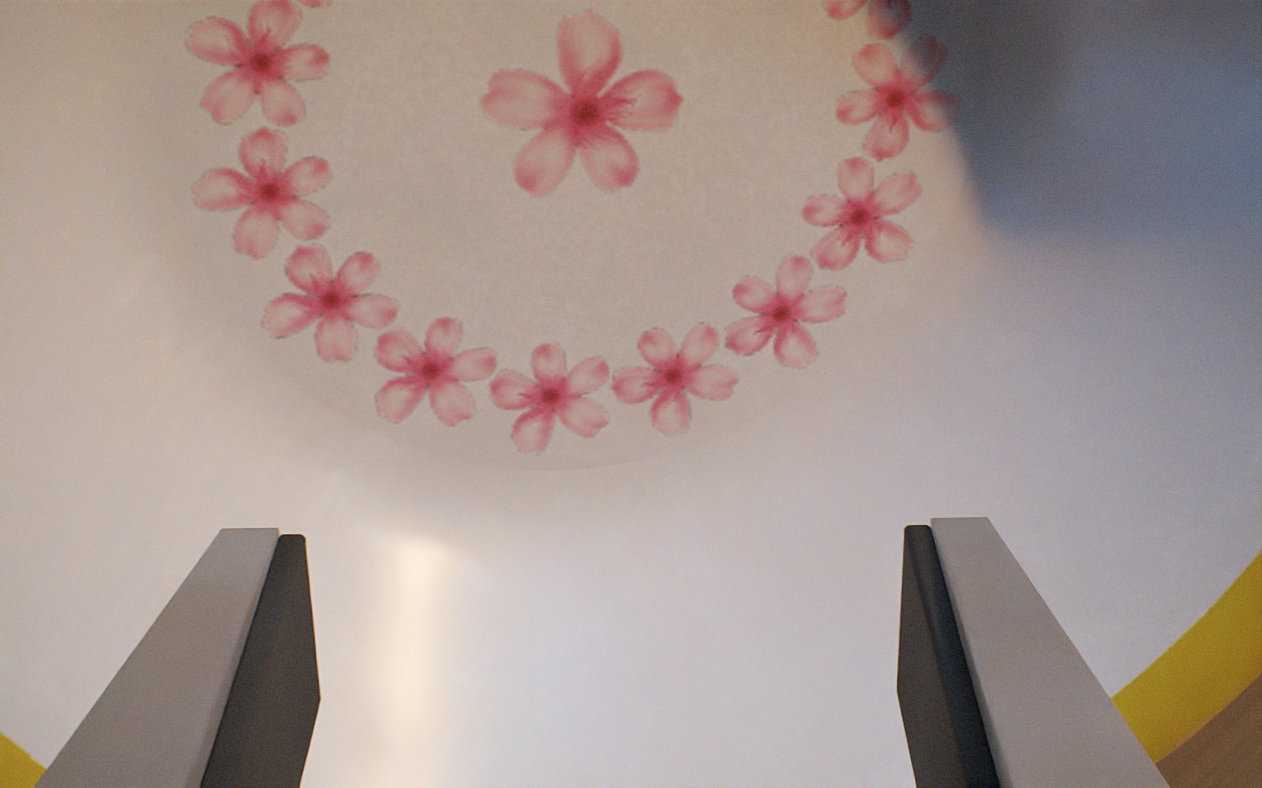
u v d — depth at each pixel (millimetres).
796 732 279
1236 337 262
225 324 263
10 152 235
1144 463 270
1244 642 267
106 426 253
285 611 141
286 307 264
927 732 138
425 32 249
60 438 248
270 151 253
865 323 282
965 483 281
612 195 265
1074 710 124
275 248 259
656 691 281
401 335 269
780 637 283
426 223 262
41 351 245
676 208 268
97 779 119
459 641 277
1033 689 127
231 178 253
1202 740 342
